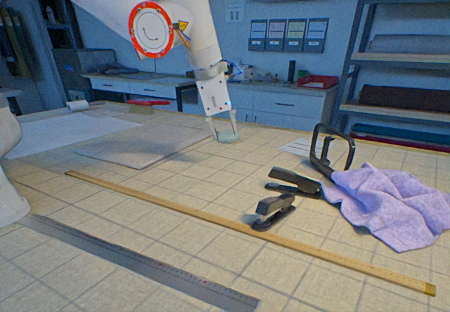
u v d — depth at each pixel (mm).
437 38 1838
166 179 821
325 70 2485
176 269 503
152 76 3075
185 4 557
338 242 575
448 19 1945
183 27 578
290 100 2331
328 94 2222
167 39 499
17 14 4150
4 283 475
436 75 2128
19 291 461
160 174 851
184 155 986
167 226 619
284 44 2512
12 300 445
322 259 529
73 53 3232
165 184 794
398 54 1843
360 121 2553
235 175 847
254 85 2416
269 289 468
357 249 557
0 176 600
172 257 533
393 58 1866
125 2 462
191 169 883
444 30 1983
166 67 3307
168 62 3258
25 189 765
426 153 1022
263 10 2490
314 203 709
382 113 2060
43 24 4100
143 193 733
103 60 3466
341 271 505
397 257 538
